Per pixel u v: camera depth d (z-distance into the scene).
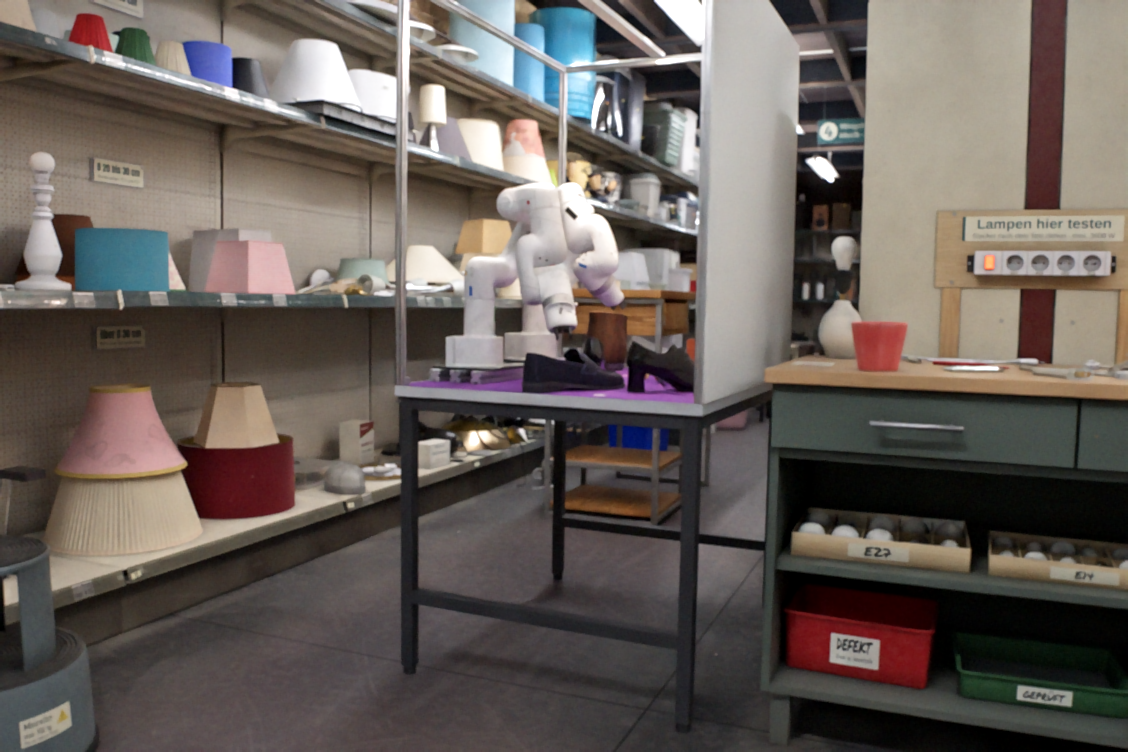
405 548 2.245
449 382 2.312
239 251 2.945
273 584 2.965
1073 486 2.146
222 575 2.843
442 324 5.117
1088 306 2.161
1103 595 1.672
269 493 3.117
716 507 4.224
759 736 1.964
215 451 3.034
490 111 5.511
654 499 3.782
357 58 4.269
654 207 7.171
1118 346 2.136
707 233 1.874
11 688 1.621
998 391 1.666
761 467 5.293
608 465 3.845
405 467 2.229
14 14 2.241
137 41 2.592
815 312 13.044
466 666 2.328
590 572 3.170
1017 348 2.247
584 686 2.217
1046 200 2.180
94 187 2.975
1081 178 2.148
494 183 5.168
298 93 3.446
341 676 2.247
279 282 3.027
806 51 7.677
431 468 4.045
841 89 8.992
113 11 3.000
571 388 2.203
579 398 2.015
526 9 6.117
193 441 3.208
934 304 2.296
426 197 4.897
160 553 2.624
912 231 2.305
